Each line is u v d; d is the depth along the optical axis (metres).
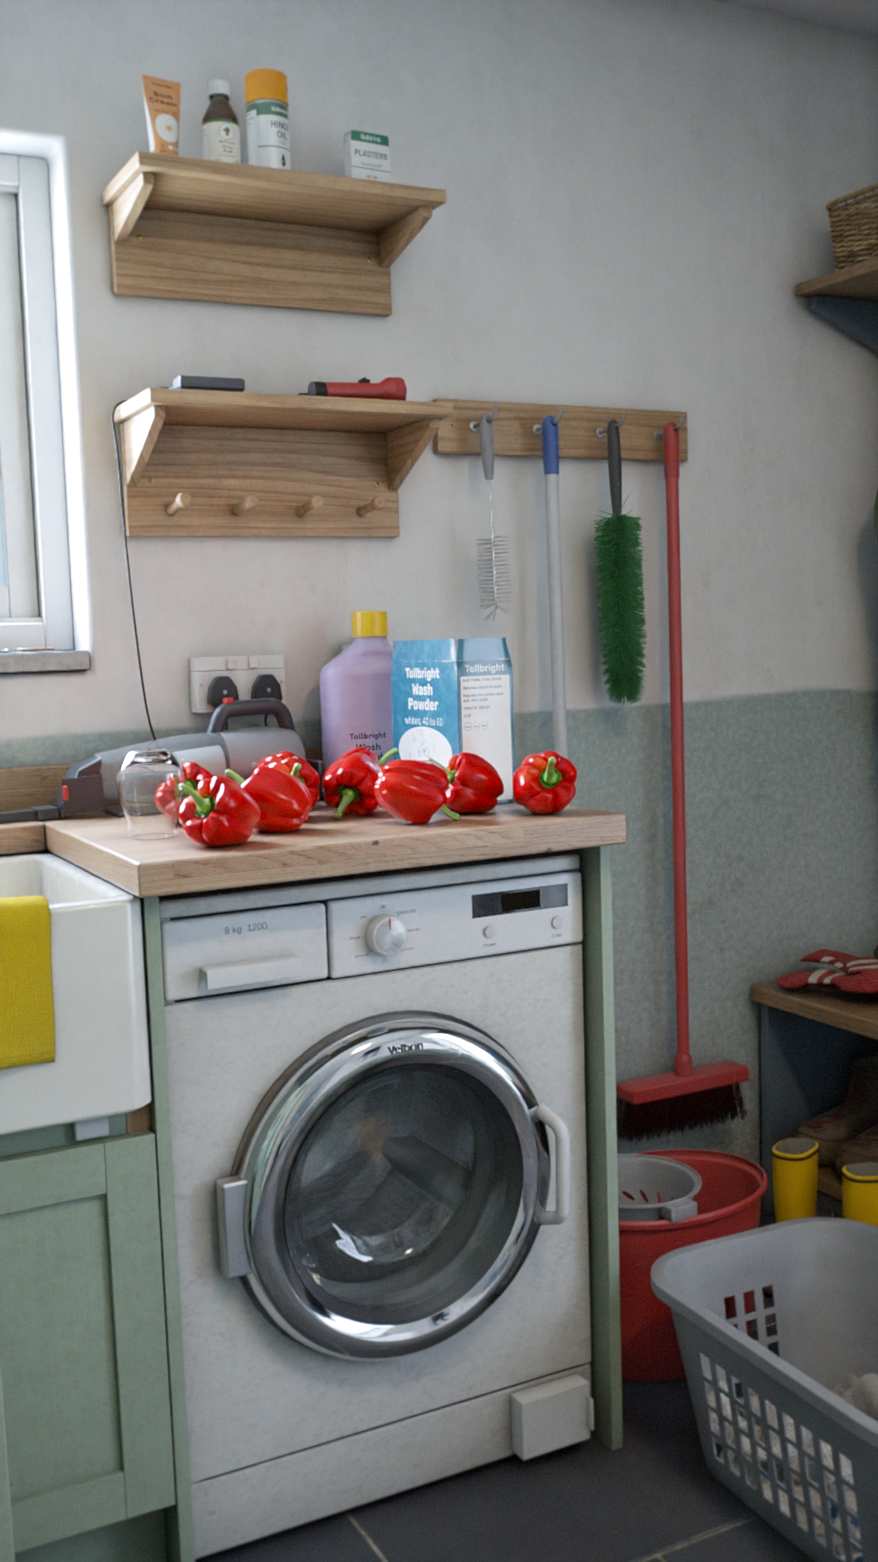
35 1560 1.712
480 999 1.916
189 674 2.260
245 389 2.269
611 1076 1.977
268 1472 1.824
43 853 2.017
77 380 2.150
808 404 2.794
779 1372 1.710
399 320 2.382
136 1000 1.642
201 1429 1.775
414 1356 1.908
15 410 2.214
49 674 2.163
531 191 2.479
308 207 2.186
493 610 2.412
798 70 2.726
